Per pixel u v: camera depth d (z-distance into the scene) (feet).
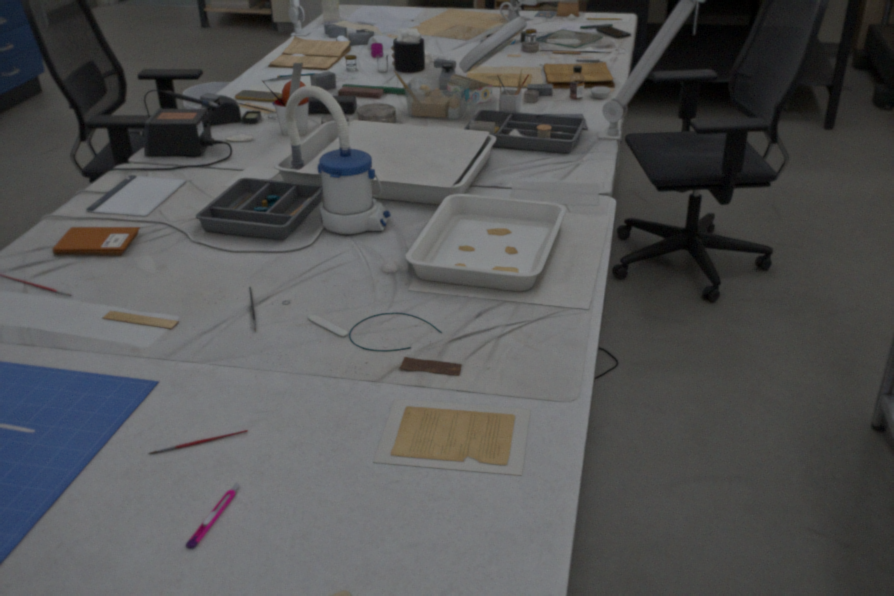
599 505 8.353
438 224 7.443
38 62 18.569
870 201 13.833
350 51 12.290
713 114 17.239
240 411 5.563
